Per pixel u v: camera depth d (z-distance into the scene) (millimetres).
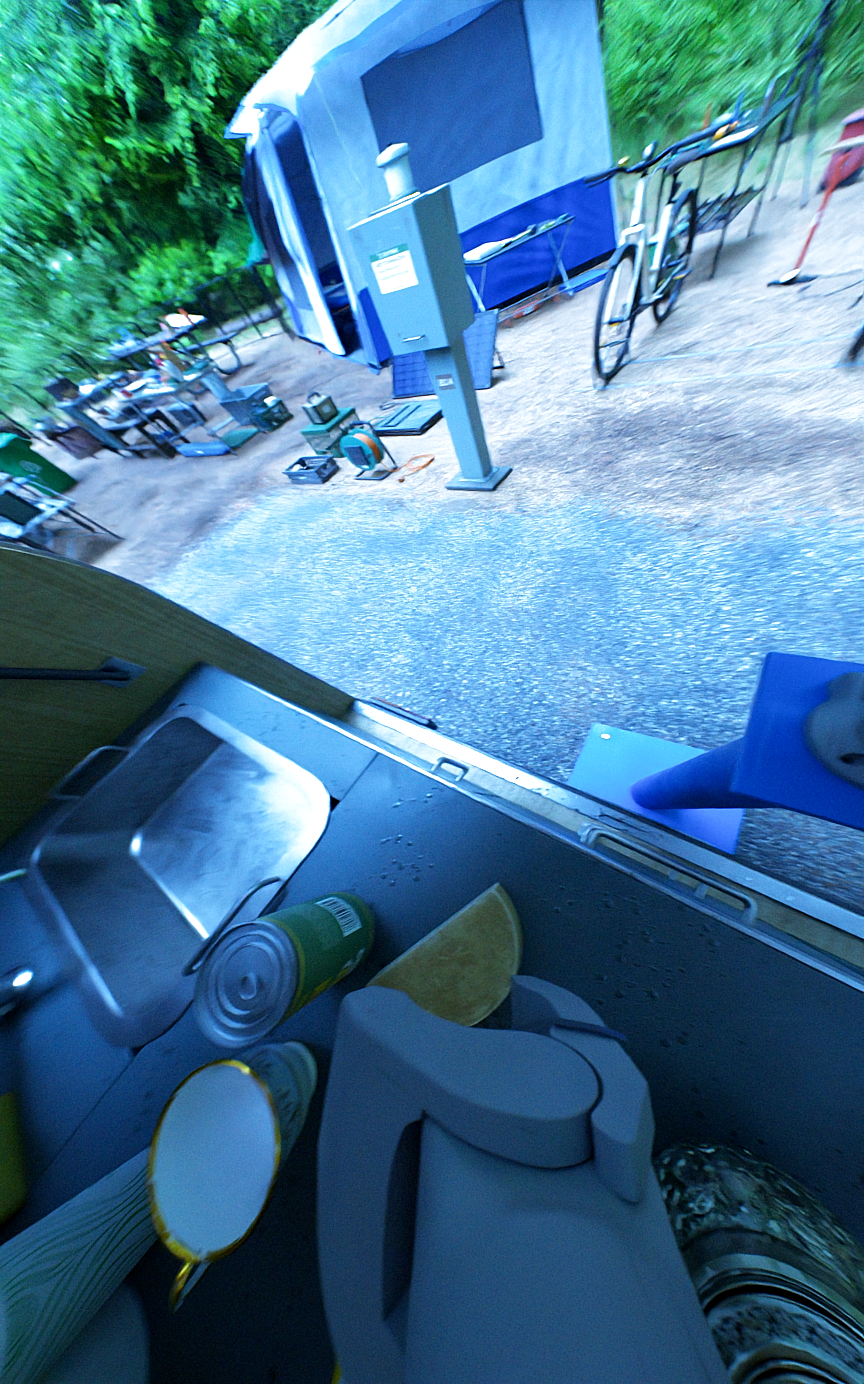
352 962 284
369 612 1844
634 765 1100
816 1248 156
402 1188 108
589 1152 96
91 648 484
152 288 7887
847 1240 163
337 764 422
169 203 7487
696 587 1393
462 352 1594
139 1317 235
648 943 266
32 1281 196
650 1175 94
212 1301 232
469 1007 255
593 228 3643
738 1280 147
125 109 6333
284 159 4022
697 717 1139
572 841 319
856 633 1143
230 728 496
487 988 257
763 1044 226
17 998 369
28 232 7553
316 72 2565
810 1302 141
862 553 1281
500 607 1616
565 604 1524
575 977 267
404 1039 127
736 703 1129
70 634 460
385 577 1963
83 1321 204
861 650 1112
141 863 543
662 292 2352
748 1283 146
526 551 1766
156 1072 307
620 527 1678
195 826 553
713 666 1211
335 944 268
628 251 1933
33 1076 332
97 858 518
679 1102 223
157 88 6464
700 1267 155
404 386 3254
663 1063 233
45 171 6962
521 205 3369
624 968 262
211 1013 230
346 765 418
